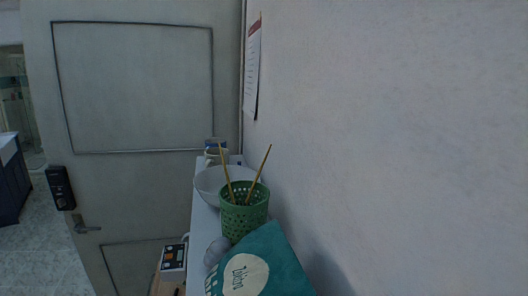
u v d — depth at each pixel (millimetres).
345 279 250
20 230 1970
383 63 185
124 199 976
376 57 193
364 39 206
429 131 147
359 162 223
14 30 2378
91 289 1559
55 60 717
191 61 874
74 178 876
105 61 778
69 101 781
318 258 316
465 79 122
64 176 836
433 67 141
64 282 1560
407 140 166
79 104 796
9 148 2149
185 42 844
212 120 973
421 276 153
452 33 126
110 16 734
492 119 109
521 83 94
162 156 966
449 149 134
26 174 2561
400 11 163
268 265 268
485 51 109
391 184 182
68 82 759
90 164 880
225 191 460
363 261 218
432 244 145
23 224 2060
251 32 724
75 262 1766
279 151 478
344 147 247
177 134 954
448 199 135
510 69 98
